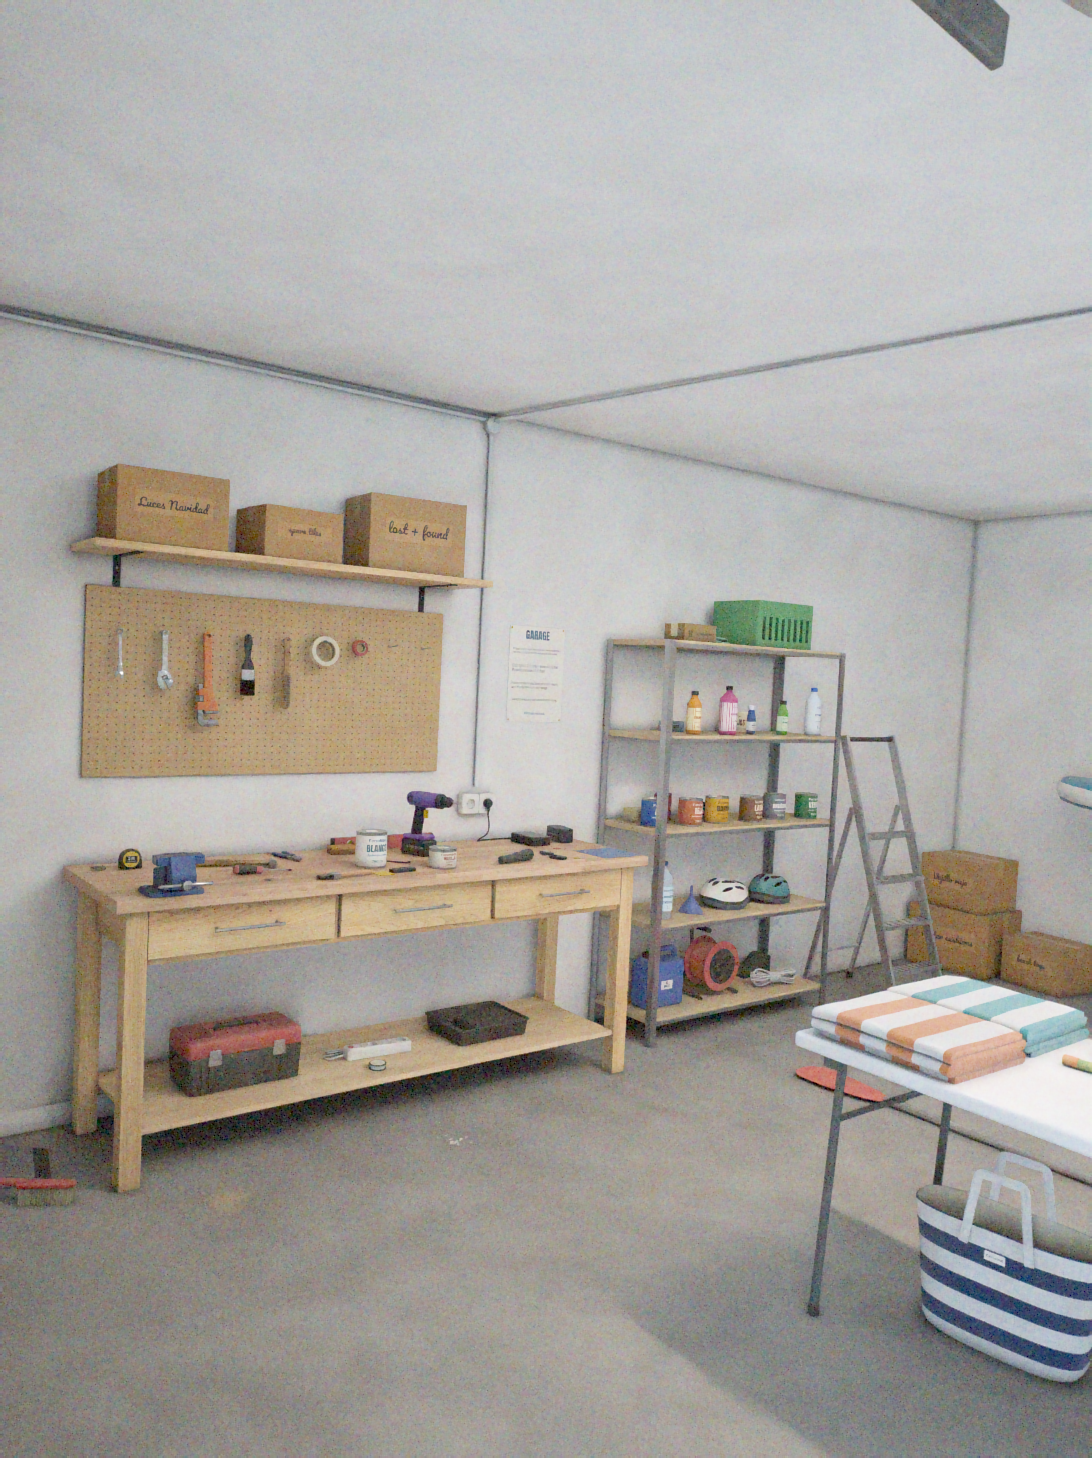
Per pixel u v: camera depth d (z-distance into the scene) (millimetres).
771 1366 2611
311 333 3585
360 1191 3378
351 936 3735
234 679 3992
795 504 5788
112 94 2123
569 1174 3560
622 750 5175
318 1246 3049
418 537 4122
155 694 3825
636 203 2491
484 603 4620
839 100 2018
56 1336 2598
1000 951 6332
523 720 4810
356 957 4394
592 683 5035
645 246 2735
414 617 4427
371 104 2111
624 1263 3036
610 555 5046
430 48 1912
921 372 3698
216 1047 3625
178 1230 3100
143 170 2447
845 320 3213
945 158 2217
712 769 5551
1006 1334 2660
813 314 3174
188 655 3885
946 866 6466
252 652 4026
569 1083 4353
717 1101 4241
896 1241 3231
